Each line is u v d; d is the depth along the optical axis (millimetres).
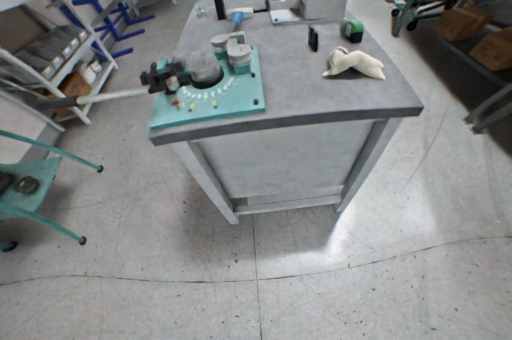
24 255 1249
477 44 1484
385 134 589
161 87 532
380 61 549
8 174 1126
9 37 1618
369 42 604
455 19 1606
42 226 1352
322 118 483
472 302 871
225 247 1176
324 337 889
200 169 683
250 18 753
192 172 695
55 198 1472
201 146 666
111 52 2700
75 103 518
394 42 2035
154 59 2301
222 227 1235
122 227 1290
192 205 1321
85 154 1673
